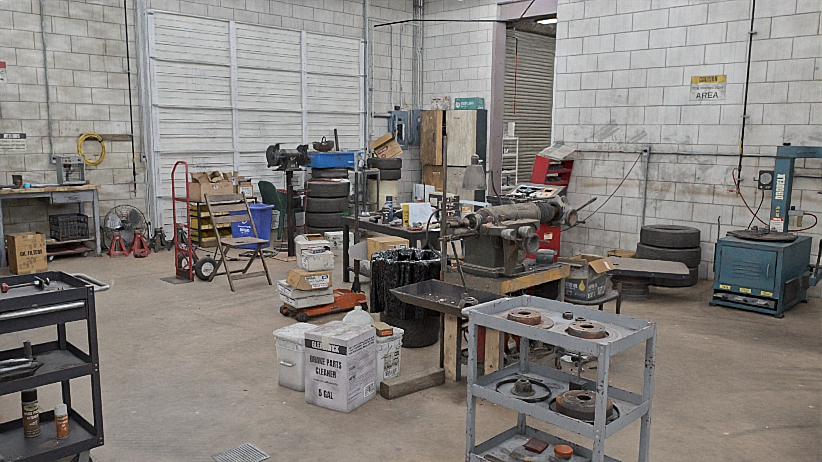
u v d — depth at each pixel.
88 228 7.985
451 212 6.097
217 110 9.516
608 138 7.657
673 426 3.498
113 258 7.909
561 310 2.868
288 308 5.513
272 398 3.812
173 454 3.142
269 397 3.826
